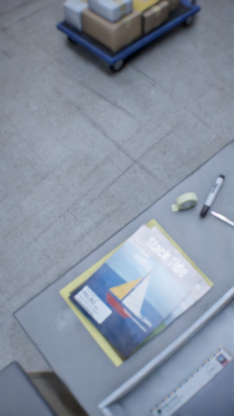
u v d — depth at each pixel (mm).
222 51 2459
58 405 832
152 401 758
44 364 1625
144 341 813
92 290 858
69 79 2366
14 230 1917
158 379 779
